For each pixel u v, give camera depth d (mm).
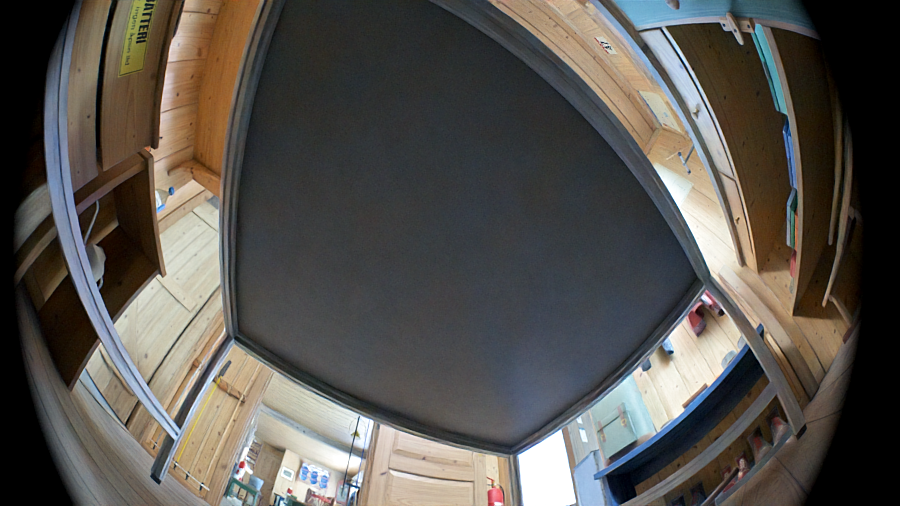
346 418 4146
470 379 877
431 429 1071
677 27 305
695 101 423
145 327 922
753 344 334
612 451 919
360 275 684
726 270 825
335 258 663
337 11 383
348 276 688
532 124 484
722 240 914
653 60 452
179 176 726
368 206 590
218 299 1521
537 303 701
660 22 318
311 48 419
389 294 709
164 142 561
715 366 749
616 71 1477
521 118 481
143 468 265
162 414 360
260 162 540
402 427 1010
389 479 1435
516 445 1165
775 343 411
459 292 693
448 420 1036
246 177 558
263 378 1509
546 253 625
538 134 493
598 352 803
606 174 517
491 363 830
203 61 577
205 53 561
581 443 2655
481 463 1716
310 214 605
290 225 621
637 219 560
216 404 1159
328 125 502
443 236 618
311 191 576
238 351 1520
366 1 377
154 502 150
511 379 873
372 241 633
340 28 402
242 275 717
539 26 1449
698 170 1179
